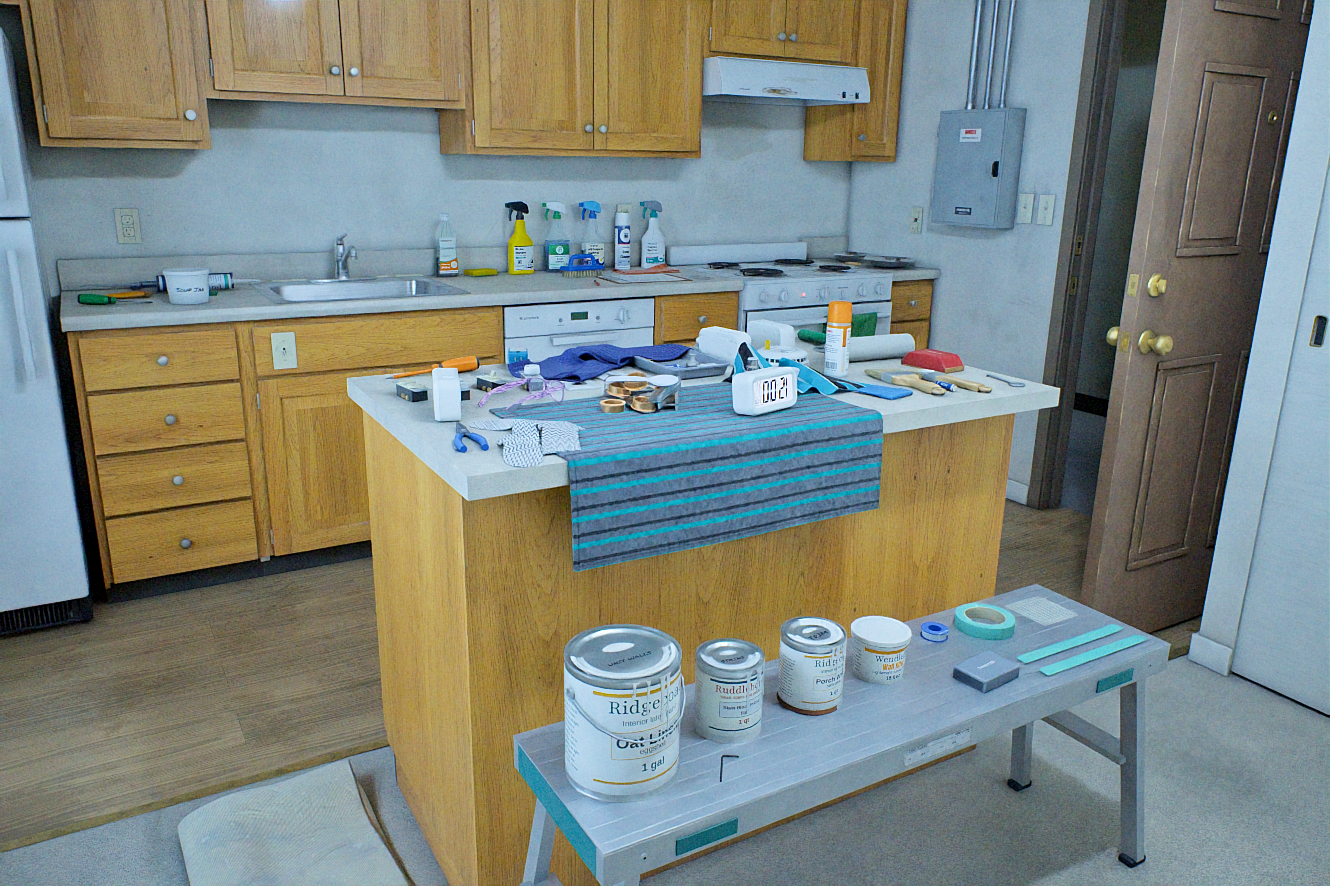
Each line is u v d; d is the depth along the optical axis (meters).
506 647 1.644
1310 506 2.512
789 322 3.887
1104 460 2.691
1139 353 2.602
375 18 3.234
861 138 4.324
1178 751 2.388
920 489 2.059
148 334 2.860
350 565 3.386
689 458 1.616
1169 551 2.910
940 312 4.391
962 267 4.248
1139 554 2.836
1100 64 3.582
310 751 2.329
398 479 1.862
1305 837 2.087
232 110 3.376
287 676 2.661
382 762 2.291
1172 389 2.709
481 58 3.437
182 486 2.999
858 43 4.243
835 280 4.045
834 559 1.982
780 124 4.510
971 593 2.229
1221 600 2.737
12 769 2.242
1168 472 2.799
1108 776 2.285
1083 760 2.345
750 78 3.877
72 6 2.820
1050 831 2.093
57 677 2.636
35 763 2.265
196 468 3.006
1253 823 2.129
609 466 1.543
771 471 1.709
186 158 3.341
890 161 4.498
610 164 4.133
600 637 1.443
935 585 2.159
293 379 3.087
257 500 3.141
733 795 1.388
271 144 3.463
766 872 1.958
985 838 2.067
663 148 3.879
